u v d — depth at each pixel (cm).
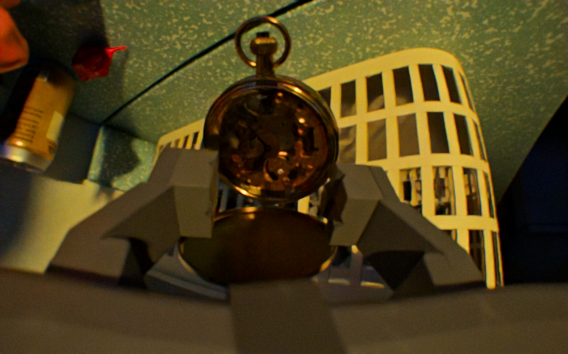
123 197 5.3
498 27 16.3
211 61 25.7
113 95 32.7
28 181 33.6
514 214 201.5
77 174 40.2
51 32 20.8
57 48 23.0
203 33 21.9
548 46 17.0
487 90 23.4
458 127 31.1
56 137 25.6
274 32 21.4
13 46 9.1
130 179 45.2
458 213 15.1
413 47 20.4
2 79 27.0
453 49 19.4
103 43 22.7
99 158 40.8
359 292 17.0
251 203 54.1
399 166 18.0
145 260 5.8
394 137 18.9
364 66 22.7
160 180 5.9
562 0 13.8
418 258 5.6
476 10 15.4
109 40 22.3
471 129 17.1
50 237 35.4
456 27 17.2
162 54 24.8
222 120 9.3
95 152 40.6
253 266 7.1
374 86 26.3
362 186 6.7
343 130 36.8
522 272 195.7
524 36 16.5
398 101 28.2
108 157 42.2
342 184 6.8
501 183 50.9
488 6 14.9
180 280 28.1
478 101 25.6
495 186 53.5
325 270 19.1
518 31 16.2
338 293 17.9
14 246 31.3
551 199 155.7
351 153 44.4
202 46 23.6
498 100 24.5
